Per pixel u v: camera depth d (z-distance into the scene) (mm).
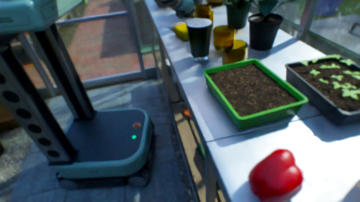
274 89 539
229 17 955
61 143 1093
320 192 367
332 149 432
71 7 775
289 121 502
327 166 404
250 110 487
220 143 466
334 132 466
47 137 1038
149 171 1347
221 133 489
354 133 459
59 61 1163
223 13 1169
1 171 1489
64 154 1123
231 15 940
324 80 552
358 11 3343
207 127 507
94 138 1303
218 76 607
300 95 496
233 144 461
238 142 465
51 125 1026
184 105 1420
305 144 447
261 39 757
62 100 2099
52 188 1352
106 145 1251
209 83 596
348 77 556
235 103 509
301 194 367
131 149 1213
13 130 1814
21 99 888
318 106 515
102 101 2035
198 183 977
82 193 1309
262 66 614
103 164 1153
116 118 1431
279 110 466
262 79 578
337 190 367
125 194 1282
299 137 462
